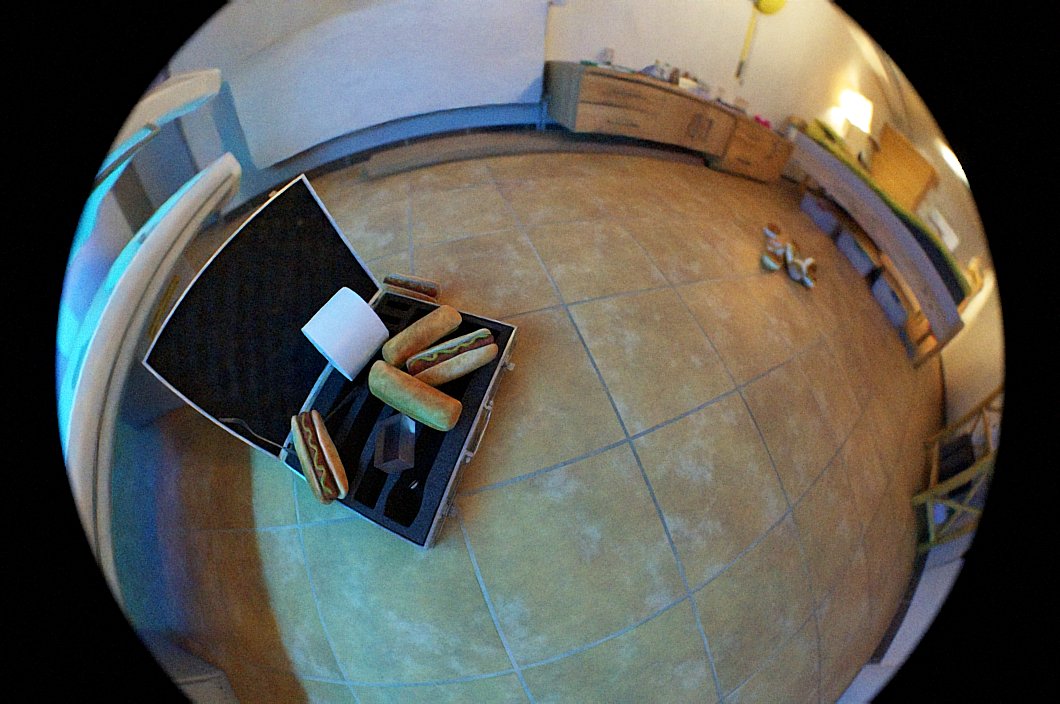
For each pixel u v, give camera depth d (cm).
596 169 104.9
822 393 57.6
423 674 27.2
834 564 33.5
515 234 76.0
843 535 36.9
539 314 62.2
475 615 34.1
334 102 68.6
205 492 34.3
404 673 26.7
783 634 27.5
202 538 28.6
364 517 35.2
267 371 35.8
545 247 73.7
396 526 35.3
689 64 90.4
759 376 58.7
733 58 79.8
